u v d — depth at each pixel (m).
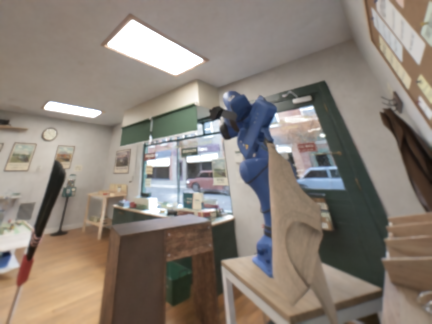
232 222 2.573
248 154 0.600
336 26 2.118
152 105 3.949
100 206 5.235
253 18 1.981
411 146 1.325
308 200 0.435
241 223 2.529
